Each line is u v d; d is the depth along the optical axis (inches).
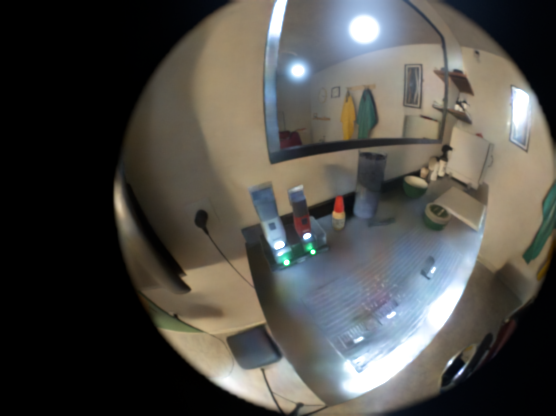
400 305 8.43
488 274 32.65
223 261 13.19
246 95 7.93
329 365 4.70
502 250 29.14
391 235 15.27
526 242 16.54
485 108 25.33
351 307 8.71
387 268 11.59
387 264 11.96
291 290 9.83
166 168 5.76
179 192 7.47
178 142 5.87
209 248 11.43
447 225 16.12
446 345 16.51
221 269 13.38
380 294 9.52
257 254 12.44
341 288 10.12
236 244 13.52
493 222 34.34
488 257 36.08
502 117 19.99
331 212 18.06
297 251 11.83
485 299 23.81
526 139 12.53
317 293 9.66
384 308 8.17
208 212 9.97
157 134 3.80
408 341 5.76
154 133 3.46
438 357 13.78
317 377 3.70
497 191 31.36
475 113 30.39
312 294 9.56
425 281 9.93
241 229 12.53
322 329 7.13
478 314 20.25
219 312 15.95
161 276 4.03
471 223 15.44
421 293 9.02
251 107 8.73
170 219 7.28
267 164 12.01
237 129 8.97
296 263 11.88
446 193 22.94
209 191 9.59
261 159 11.47
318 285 10.45
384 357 4.91
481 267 37.25
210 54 3.57
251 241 13.37
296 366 4.34
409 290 9.48
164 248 5.31
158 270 3.83
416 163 27.14
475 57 14.76
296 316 7.96
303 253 12.46
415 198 21.72
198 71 3.90
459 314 24.46
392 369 3.91
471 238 13.52
